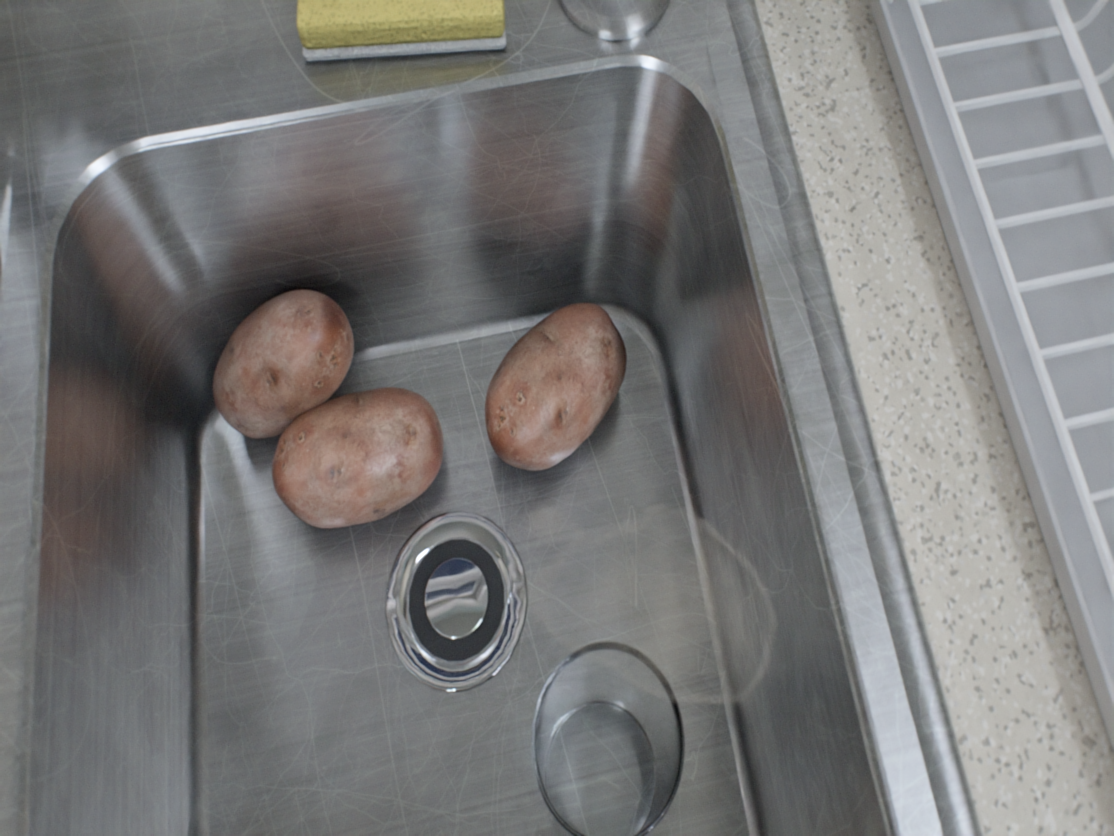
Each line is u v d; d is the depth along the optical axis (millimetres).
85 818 432
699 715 583
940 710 408
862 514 439
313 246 579
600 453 640
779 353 467
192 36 524
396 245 594
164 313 575
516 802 563
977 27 539
